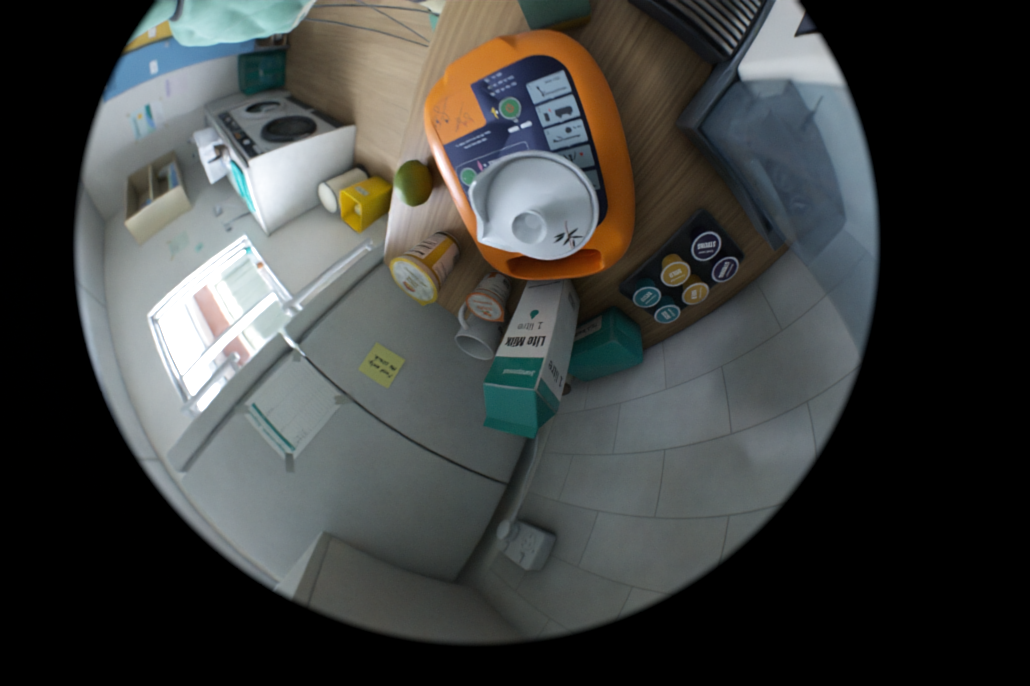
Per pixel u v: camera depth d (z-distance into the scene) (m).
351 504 0.201
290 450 0.222
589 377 0.337
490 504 0.277
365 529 0.172
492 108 0.190
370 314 0.484
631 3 0.108
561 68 0.145
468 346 0.429
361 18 0.945
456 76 0.183
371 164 1.636
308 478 0.202
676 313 0.244
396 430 0.376
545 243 0.176
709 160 0.149
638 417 0.248
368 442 0.302
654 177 0.206
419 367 0.449
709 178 0.170
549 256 0.185
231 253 1.060
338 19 0.983
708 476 0.084
